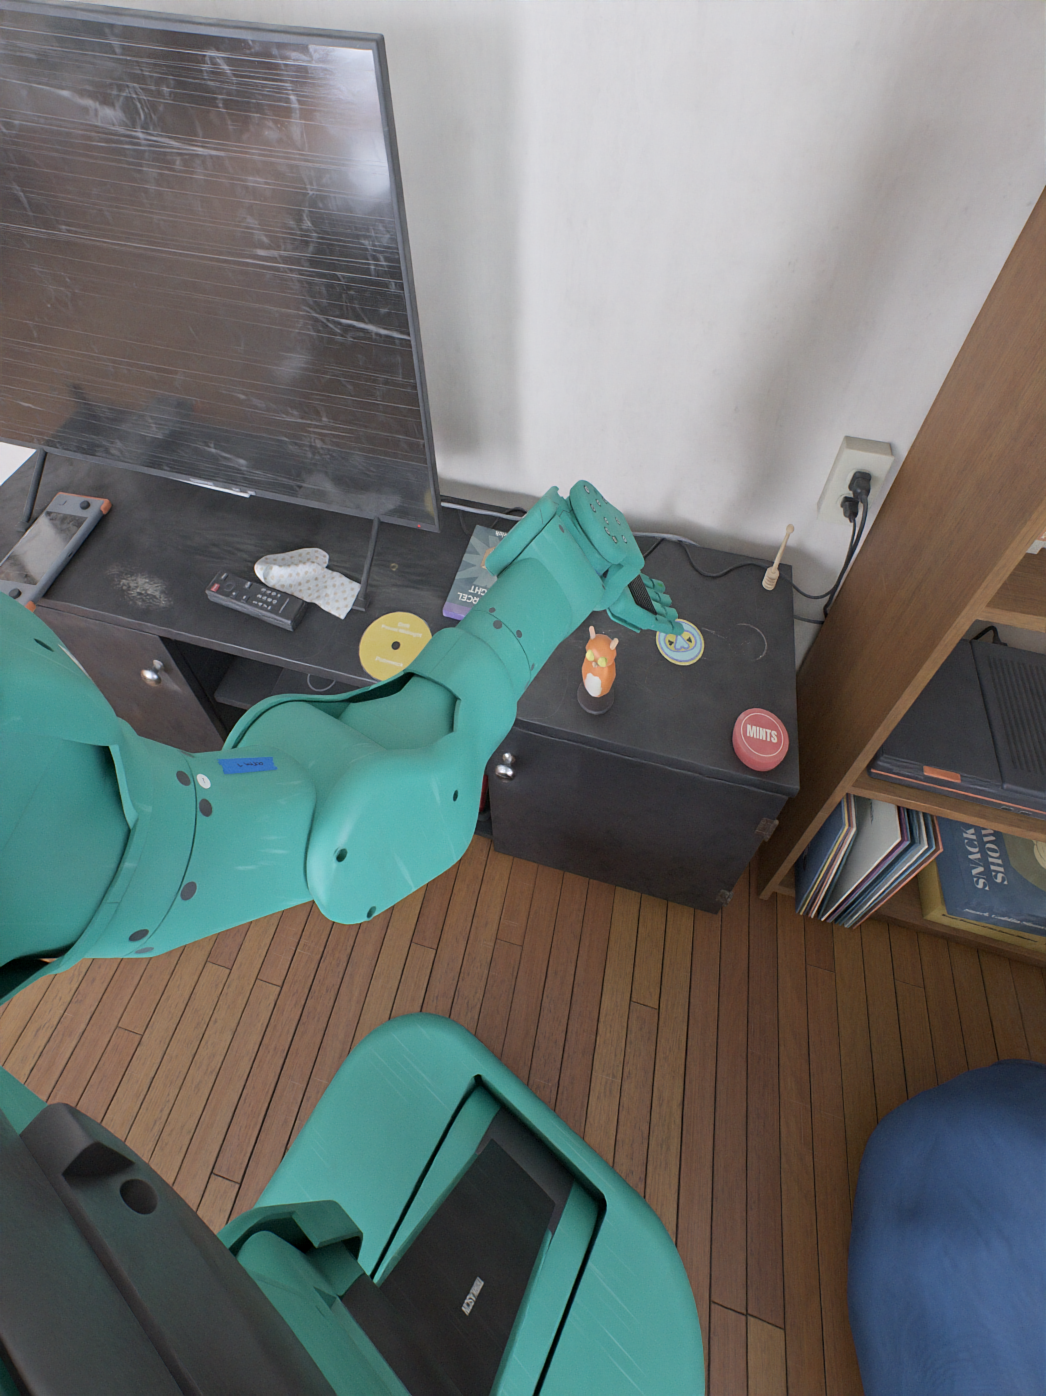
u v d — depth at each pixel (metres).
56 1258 0.085
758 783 0.841
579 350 0.942
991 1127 0.788
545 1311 0.666
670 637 0.960
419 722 0.441
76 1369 0.075
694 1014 1.162
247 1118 1.078
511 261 0.880
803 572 1.111
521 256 0.872
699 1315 0.947
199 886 0.289
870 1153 0.908
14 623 0.230
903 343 0.822
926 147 0.688
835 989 1.186
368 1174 0.725
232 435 0.960
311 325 0.794
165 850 0.273
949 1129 0.814
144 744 0.280
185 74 0.639
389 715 0.450
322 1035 1.145
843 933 1.239
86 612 1.005
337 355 0.814
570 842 1.116
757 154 0.728
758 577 1.029
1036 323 0.634
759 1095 1.094
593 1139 1.061
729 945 1.228
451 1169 0.729
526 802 1.055
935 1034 1.146
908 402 0.870
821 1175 1.036
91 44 0.645
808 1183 1.030
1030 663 0.992
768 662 0.937
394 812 0.368
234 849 0.304
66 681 0.217
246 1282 0.124
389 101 0.615
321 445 0.926
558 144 0.771
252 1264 0.296
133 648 1.049
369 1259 0.686
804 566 1.102
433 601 1.002
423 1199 0.715
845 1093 1.096
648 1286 0.674
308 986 1.189
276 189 0.690
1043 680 0.975
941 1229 0.754
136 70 0.649
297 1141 0.747
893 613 0.850
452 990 1.186
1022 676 0.978
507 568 0.552
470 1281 0.512
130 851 0.254
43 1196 0.093
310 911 1.267
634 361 0.932
